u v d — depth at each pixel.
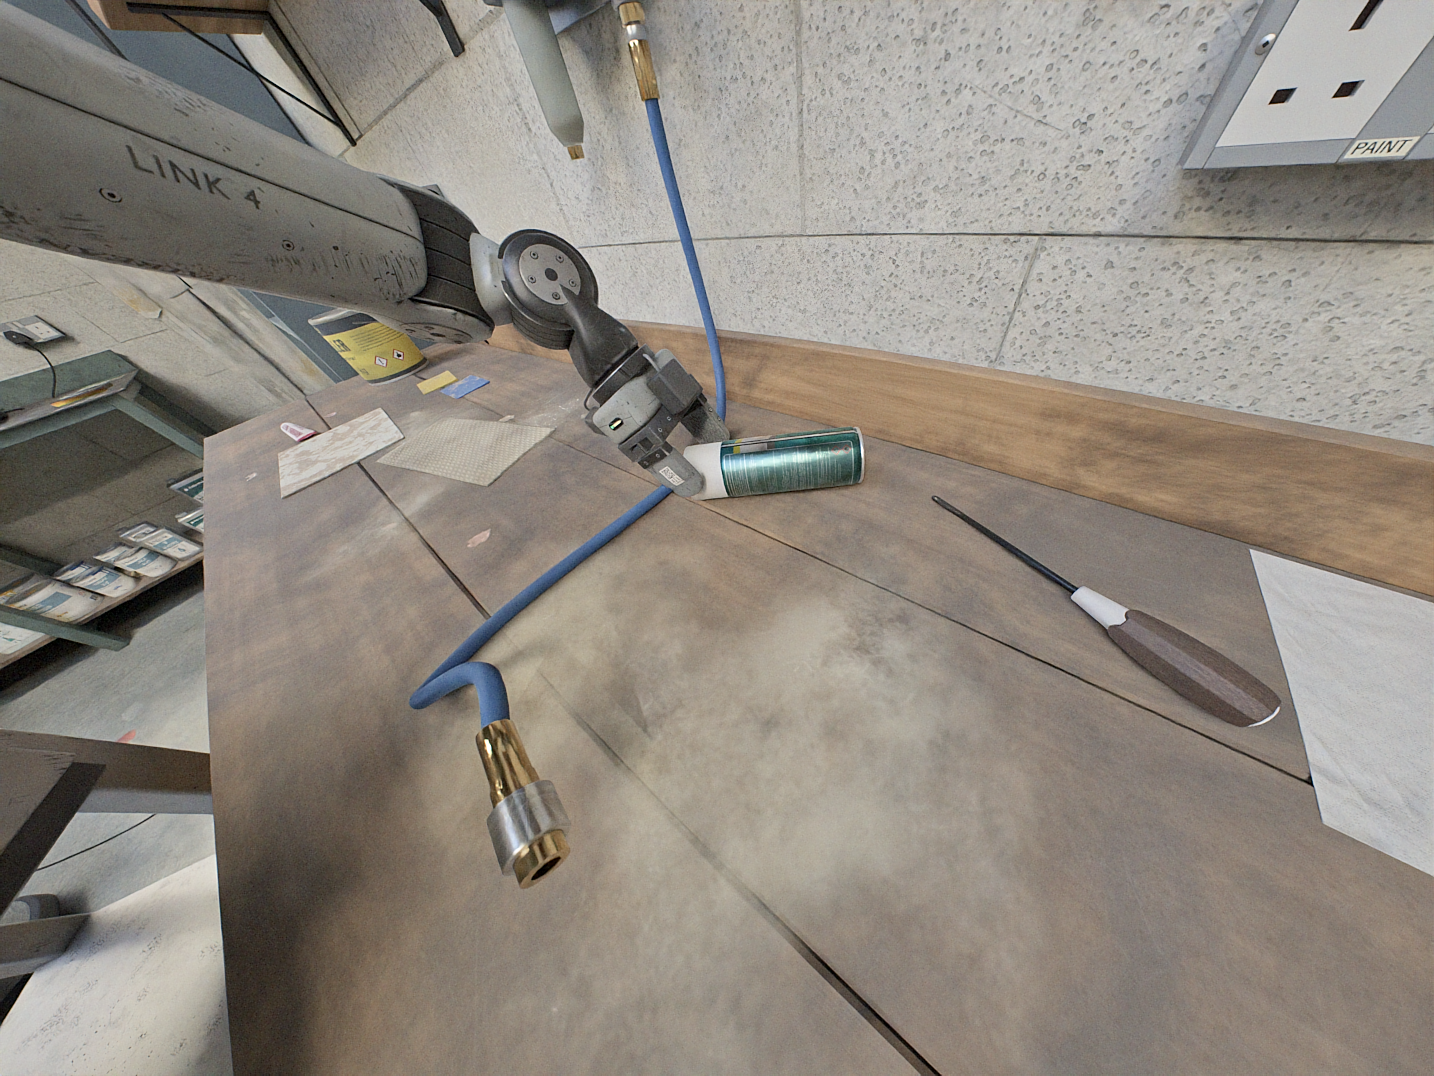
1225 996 0.136
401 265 0.182
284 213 0.137
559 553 0.366
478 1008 0.160
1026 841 0.179
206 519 0.514
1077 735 0.207
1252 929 0.147
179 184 0.113
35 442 1.449
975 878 0.172
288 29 0.570
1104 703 0.217
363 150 0.703
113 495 1.657
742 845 0.193
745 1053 0.144
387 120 0.591
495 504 0.438
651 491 0.416
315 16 0.513
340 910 0.189
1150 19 0.172
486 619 0.320
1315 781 0.176
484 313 0.230
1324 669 0.210
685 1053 0.145
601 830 0.205
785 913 0.173
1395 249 0.175
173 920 0.357
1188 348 0.248
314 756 0.251
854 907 0.171
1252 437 0.234
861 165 0.286
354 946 0.178
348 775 0.239
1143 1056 0.130
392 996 0.165
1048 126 0.217
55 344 1.410
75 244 0.106
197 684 1.339
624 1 0.253
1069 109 0.207
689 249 0.384
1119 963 0.147
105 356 1.497
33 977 0.334
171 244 0.119
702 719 0.242
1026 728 0.214
